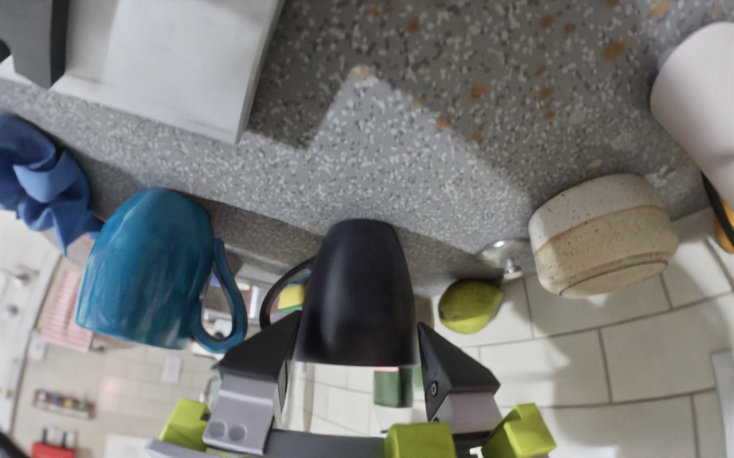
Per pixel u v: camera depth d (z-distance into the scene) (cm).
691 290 14.6
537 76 8.6
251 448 7.0
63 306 68.9
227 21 6.1
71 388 64.1
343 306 14.7
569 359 22.2
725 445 7.5
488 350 30.3
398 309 15.4
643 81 7.4
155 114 8.9
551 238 15.2
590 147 11.4
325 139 12.6
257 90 10.0
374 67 9.1
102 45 5.8
